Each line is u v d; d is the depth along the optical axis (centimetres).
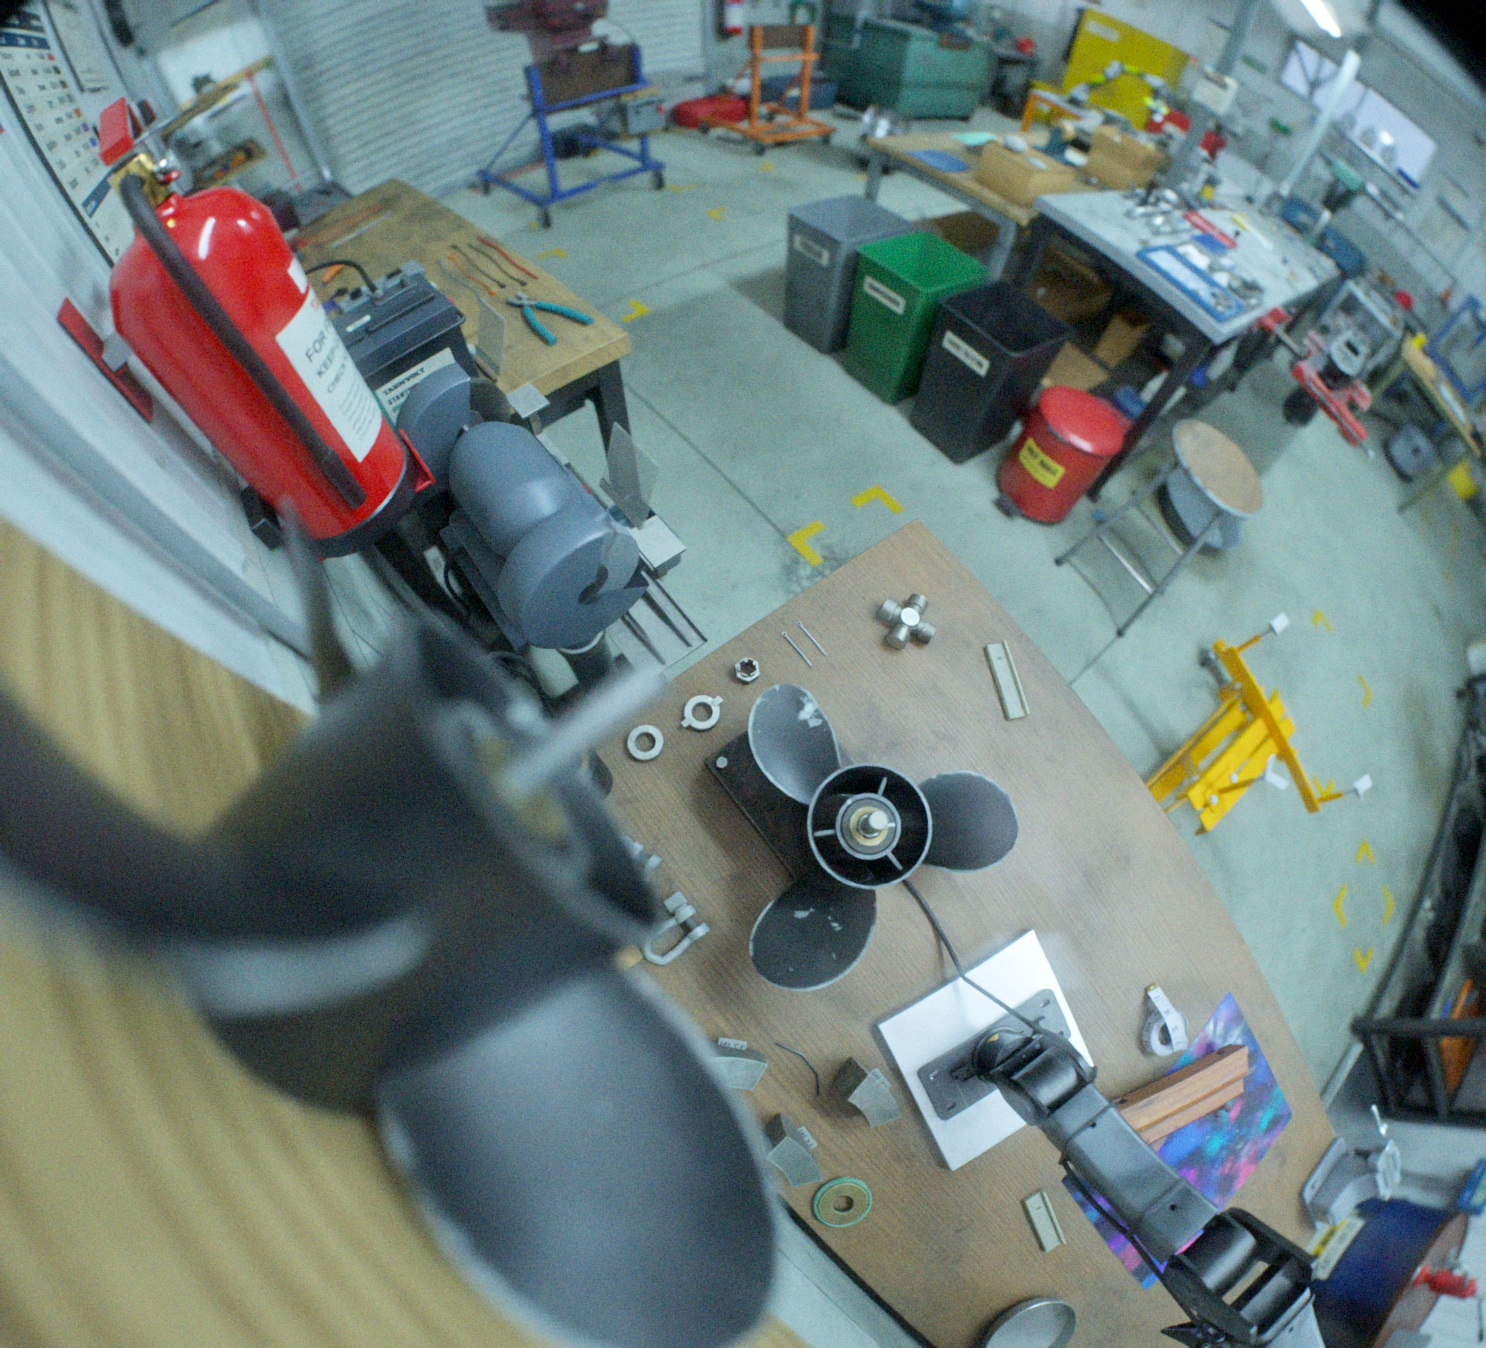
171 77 82.3
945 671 75.9
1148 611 179.1
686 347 210.6
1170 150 125.6
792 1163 54.2
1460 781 149.1
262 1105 12.4
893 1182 58.8
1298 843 155.5
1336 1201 44.2
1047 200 119.2
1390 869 150.2
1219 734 157.7
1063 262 208.0
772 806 69.8
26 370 15.1
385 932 9.4
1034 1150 59.0
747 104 283.7
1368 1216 68.9
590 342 93.5
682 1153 15.8
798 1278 44.1
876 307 167.8
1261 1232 24.3
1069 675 172.3
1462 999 93.7
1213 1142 56.7
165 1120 8.9
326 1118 14.6
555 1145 14.2
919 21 248.0
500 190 263.8
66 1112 6.2
